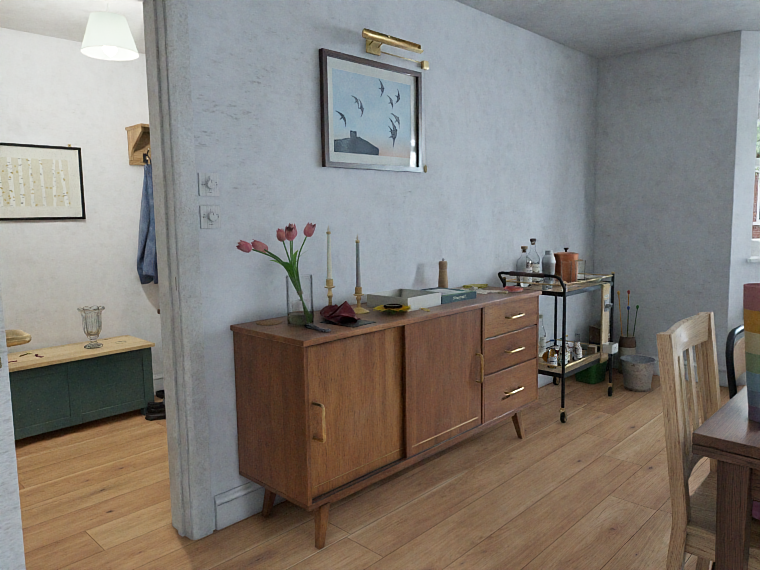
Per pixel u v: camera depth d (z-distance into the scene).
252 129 2.324
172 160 2.092
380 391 2.331
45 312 3.568
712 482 1.653
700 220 4.075
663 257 4.265
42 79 3.479
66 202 3.609
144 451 3.098
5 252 3.397
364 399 2.268
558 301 4.257
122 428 3.443
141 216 3.855
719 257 4.013
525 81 3.751
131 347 3.524
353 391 2.223
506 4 3.259
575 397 3.869
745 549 1.274
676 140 4.136
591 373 4.140
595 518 2.346
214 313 2.253
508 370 2.962
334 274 2.682
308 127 2.523
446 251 3.270
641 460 2.880
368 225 2.820
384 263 2.916
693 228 4.110
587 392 3.971
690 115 4.060
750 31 3.824
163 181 2.121
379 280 2.898
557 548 2.142
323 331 2.119
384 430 2.362
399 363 2.402
